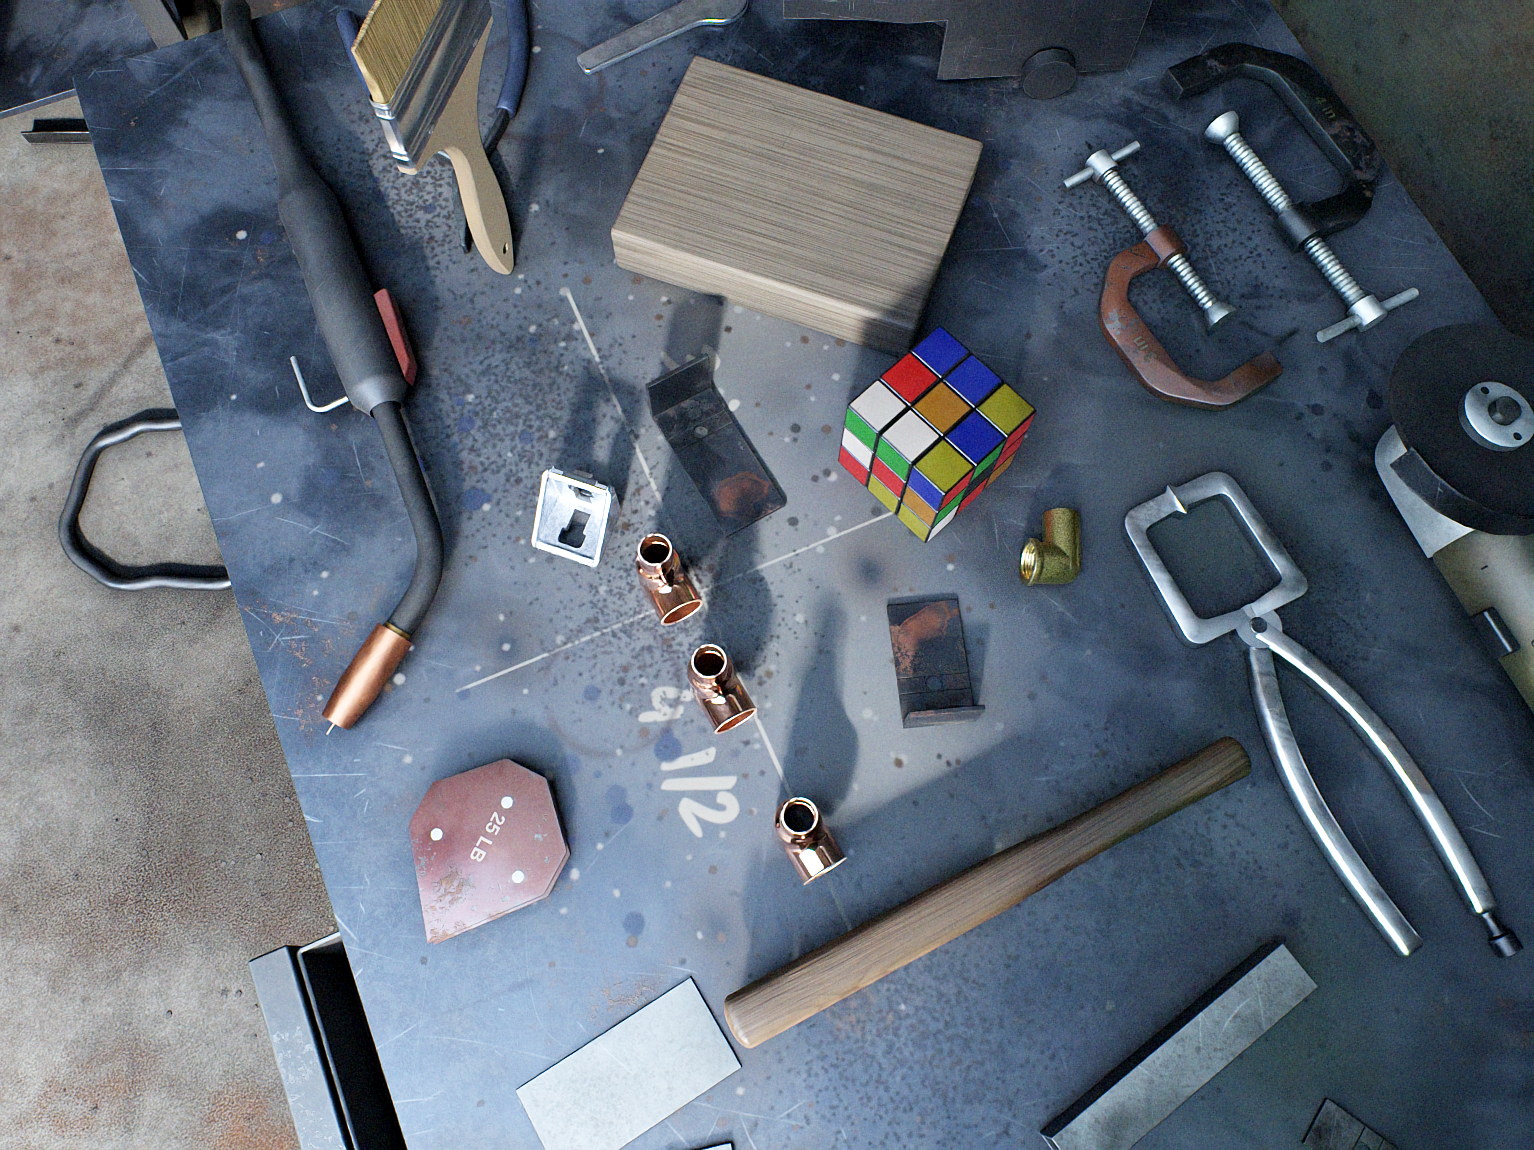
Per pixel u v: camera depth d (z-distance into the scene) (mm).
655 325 730
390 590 672
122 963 1408
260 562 677
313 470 695
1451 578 657
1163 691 660
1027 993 608
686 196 715
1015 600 676
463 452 701
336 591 672
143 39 1698
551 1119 584
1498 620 633
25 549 1574
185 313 728
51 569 1566
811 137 730
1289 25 854
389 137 554
